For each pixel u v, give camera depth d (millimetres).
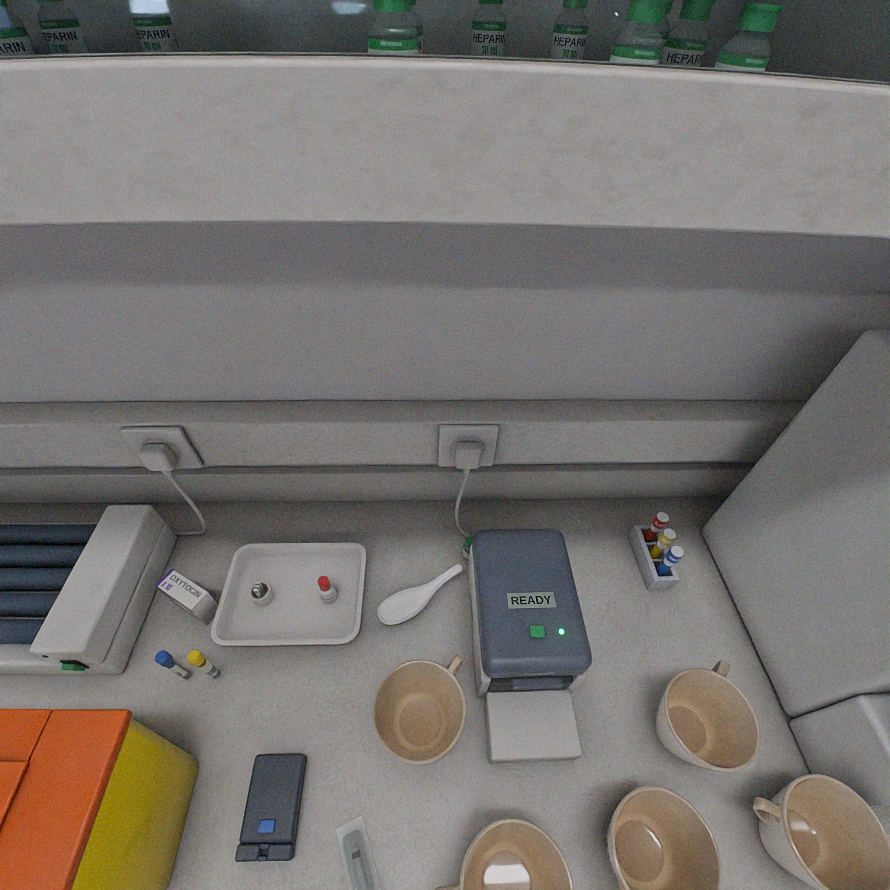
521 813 509
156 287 508
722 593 699
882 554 451
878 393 455
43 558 621
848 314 564
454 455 656
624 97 127
